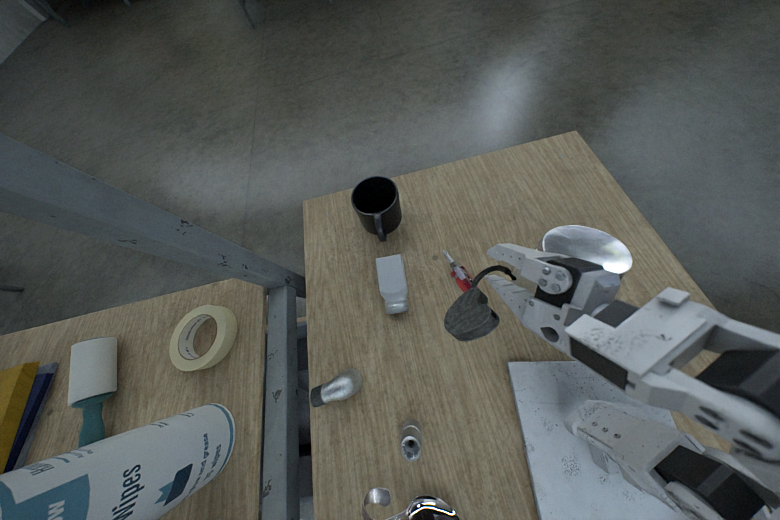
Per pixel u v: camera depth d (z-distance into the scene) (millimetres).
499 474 260
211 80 2355
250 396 334
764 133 1189
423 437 284
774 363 83
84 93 2756
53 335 435
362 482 277
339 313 362
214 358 345
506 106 1547
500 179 409
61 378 397
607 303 138
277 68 2231
